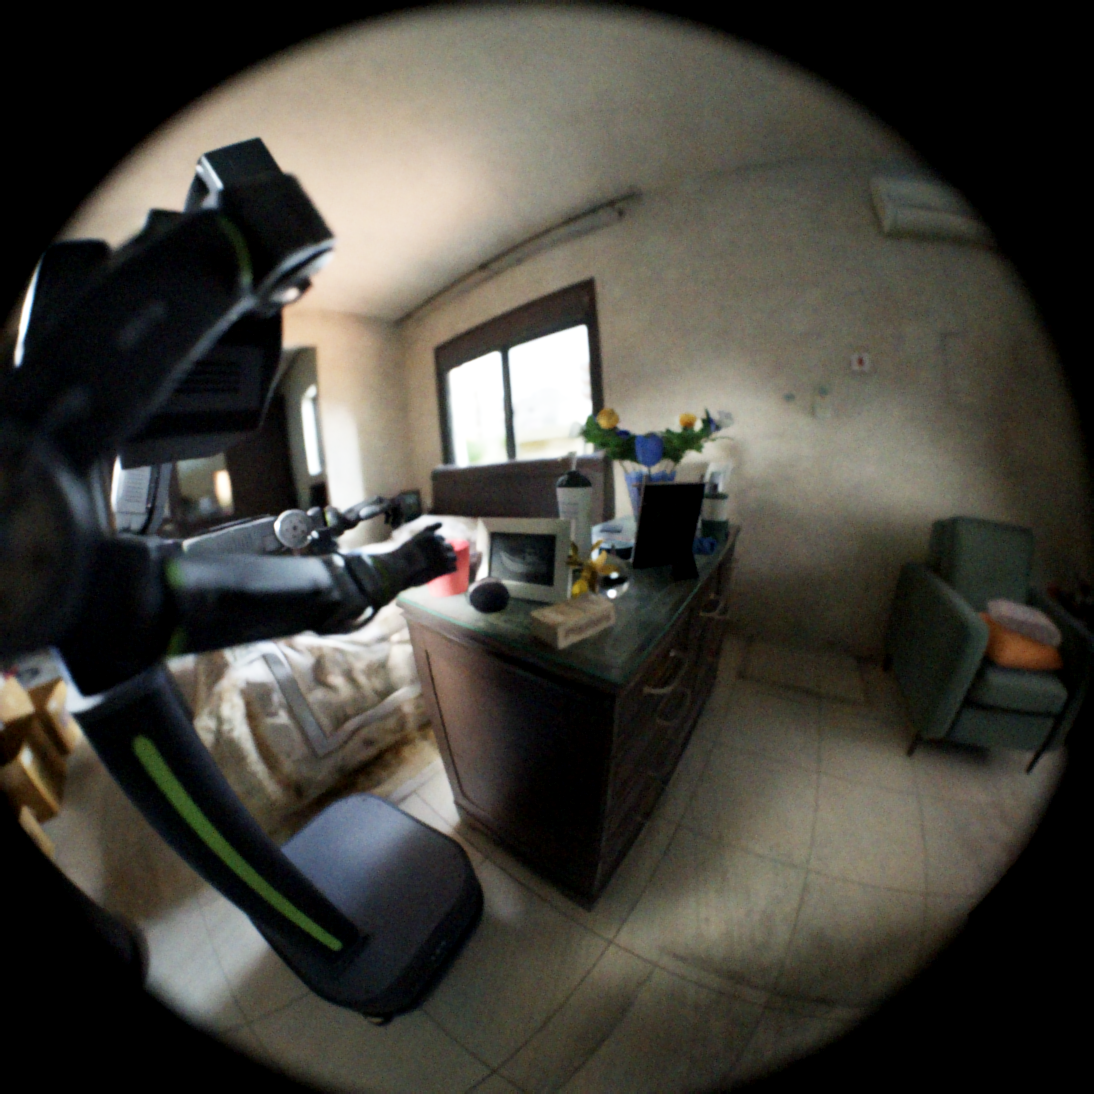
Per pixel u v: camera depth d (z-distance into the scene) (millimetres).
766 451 1510
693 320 1524
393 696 1136
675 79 499
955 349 711
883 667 1227
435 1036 294
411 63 426
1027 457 572
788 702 1213
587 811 482
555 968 464
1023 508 642
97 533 91
